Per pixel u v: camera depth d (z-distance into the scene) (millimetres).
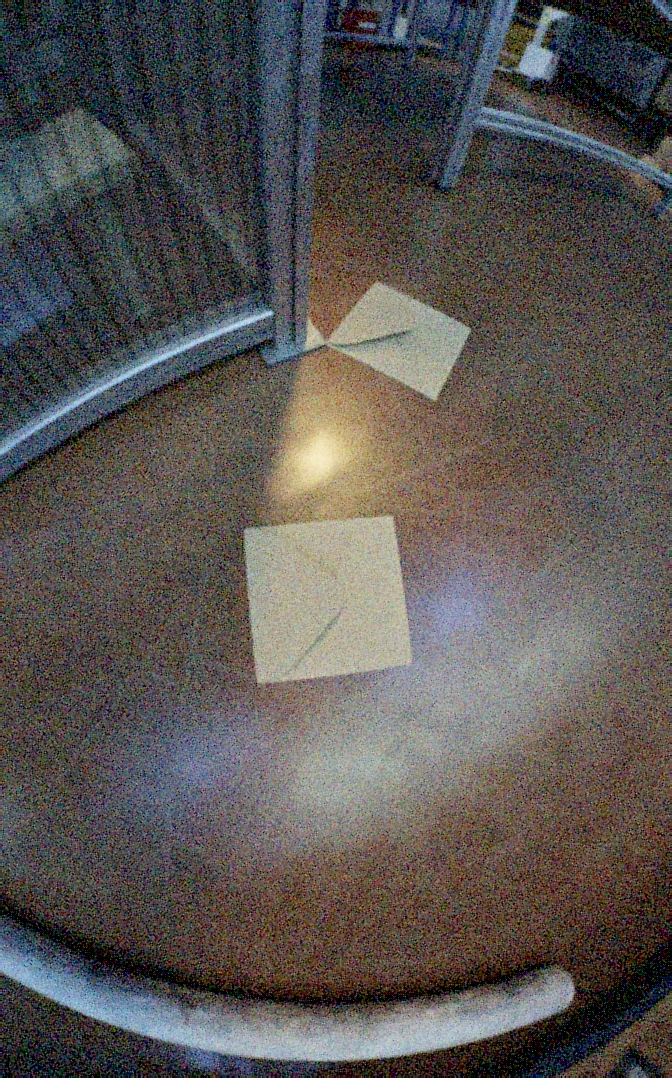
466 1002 195
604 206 706
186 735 334
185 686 347
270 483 402
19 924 208
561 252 569
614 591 394
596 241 613
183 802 314
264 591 368
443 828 319
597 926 260
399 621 373
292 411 425
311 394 432
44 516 378
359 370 444
